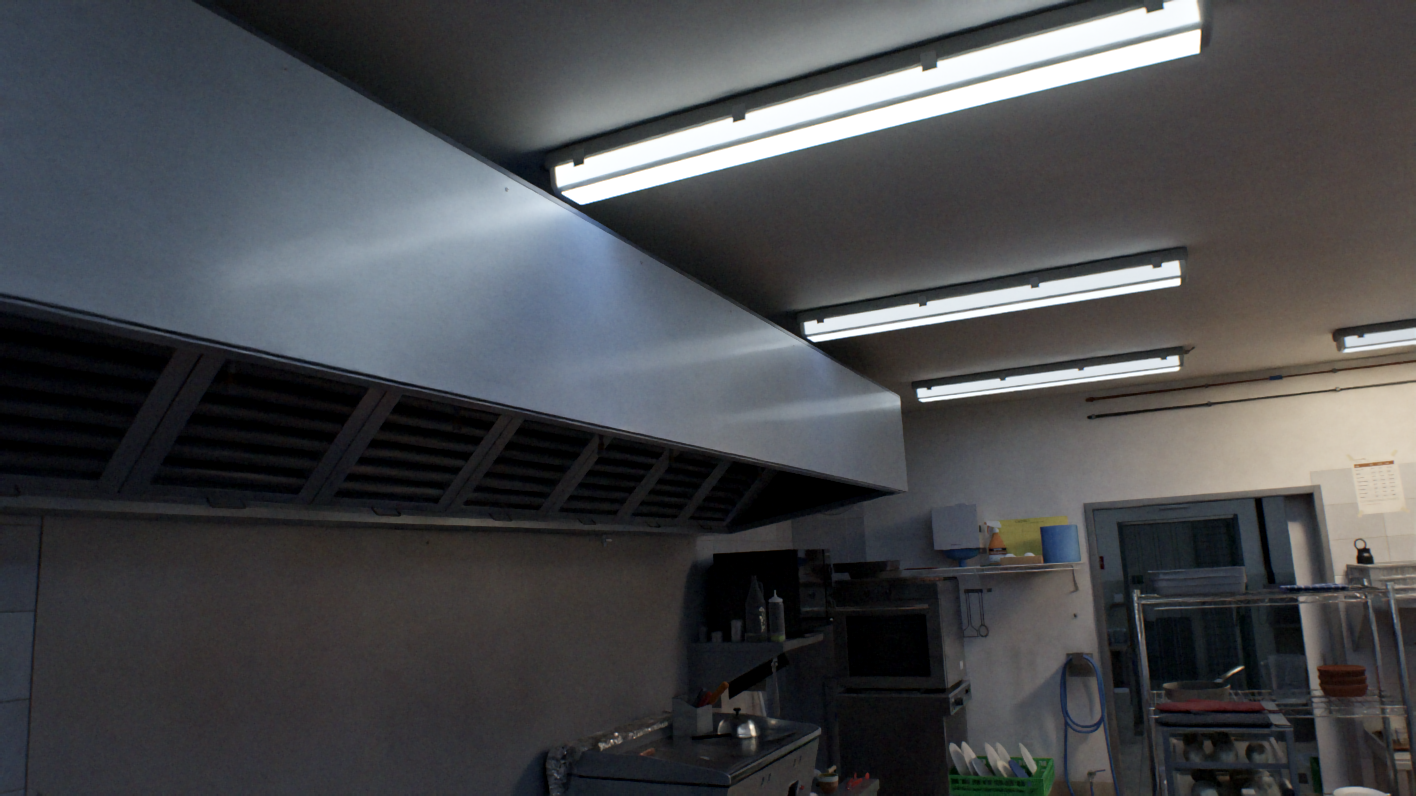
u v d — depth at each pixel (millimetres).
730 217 2333
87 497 1773
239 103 1177
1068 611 5011
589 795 3160
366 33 1462
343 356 1288
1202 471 4819
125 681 1983
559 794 3337
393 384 1378
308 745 2396
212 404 1865
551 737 3342
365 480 2380
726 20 1482
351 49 1504
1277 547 9063
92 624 1935
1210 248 2731
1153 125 1910
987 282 2951
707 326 2419
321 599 2503
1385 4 1479
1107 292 2828
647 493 3586
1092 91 1758
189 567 2162
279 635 2365
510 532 3289
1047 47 1476
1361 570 4152
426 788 2754
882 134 1910
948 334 3666
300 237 1244
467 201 1583
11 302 899
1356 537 4450
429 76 1603
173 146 1082
